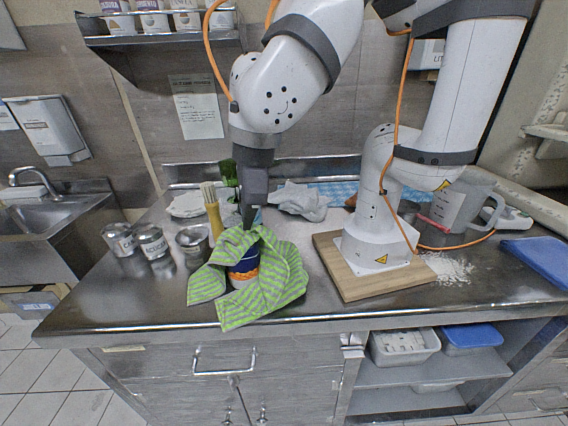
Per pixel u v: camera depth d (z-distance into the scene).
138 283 0.486
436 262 0.509
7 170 0.868
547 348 0.561
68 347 0.412
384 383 0.635
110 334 0.397
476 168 0.852
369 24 0.686
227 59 0.716
